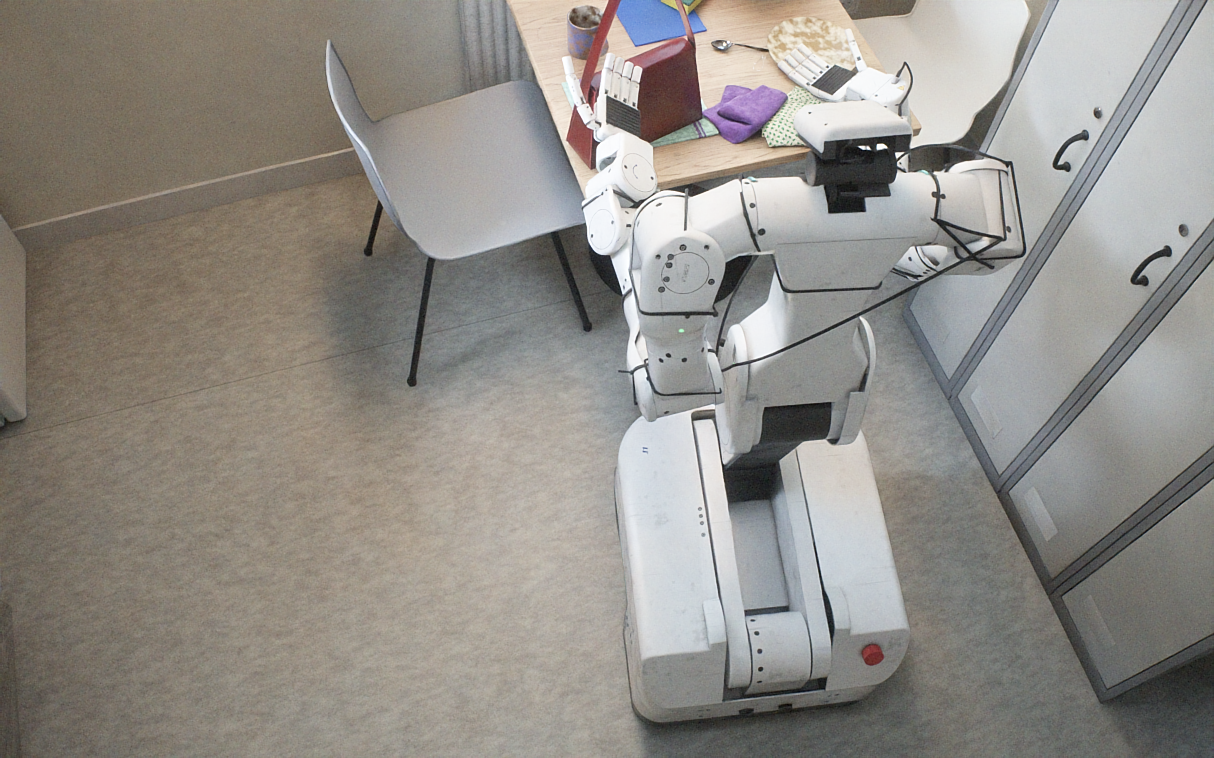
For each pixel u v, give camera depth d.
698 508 1.997
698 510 1.995
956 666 2.215
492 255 2.767
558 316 2.671
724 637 1.841
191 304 2.649
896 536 2.379
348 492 2.388
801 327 1.479
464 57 2.611
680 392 1.505
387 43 2.558
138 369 2.538
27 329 2.588
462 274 2.731
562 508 2.389
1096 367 1.933
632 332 1.601
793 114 2.030
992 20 2.350
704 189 2.907
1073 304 1.960
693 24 2.203
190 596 2.233
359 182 2.888
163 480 2.380
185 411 2.481
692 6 2.216
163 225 2.785
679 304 1.346
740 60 2.154
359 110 2.270
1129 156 1.698
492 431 2.488
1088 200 1.838
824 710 2.157
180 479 2.384
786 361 1.541
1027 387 2.189
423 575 2.289
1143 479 1.862
